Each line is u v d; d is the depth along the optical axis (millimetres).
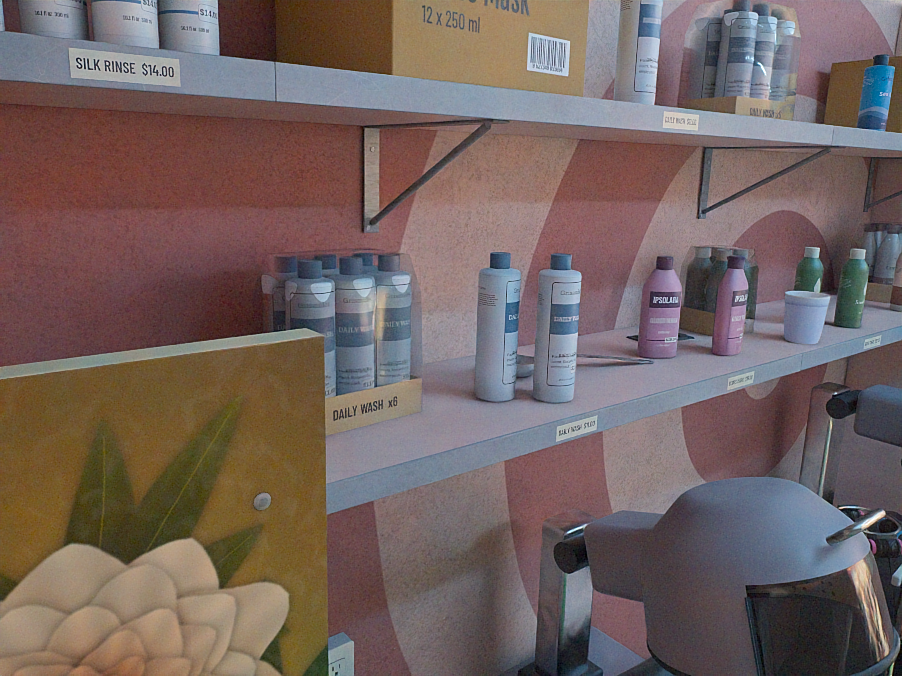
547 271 1062
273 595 725
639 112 990
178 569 657
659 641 1092
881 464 2356
